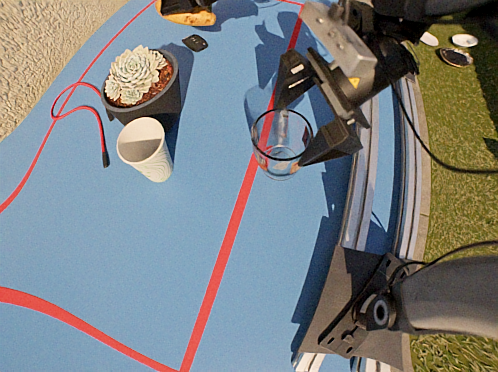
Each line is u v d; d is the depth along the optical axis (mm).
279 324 354
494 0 145
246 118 504
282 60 298
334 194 443
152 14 686
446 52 1756
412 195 398
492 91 1561
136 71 360
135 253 399
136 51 372
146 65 374
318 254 402
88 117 513
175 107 437
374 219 423
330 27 180
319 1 723
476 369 838
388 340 286
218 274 389
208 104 518
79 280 364
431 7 128
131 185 448
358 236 375
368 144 446
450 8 127
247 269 393
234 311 364
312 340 300
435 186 1200
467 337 875
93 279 370
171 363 311
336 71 253
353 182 420
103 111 518
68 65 614
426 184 1202
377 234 412
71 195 436
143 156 441
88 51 632
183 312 361
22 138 498
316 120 504
